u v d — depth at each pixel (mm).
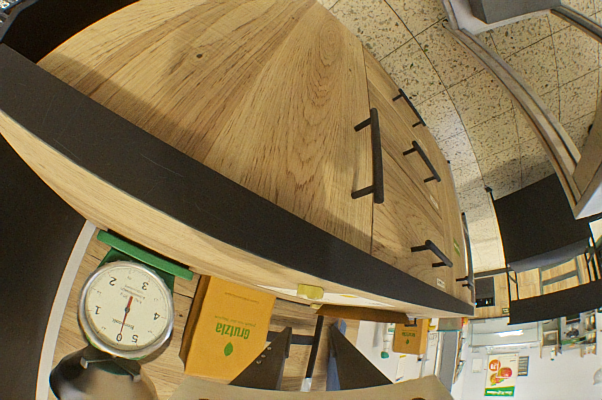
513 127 725
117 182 90
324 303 466
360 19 614
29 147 78
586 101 356
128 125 100
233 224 127
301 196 203
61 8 86
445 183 735
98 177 84
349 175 267
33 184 178
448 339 2270
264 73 227
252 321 504
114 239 309
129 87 125
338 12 611
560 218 583
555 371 1012
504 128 757
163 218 112
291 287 263
